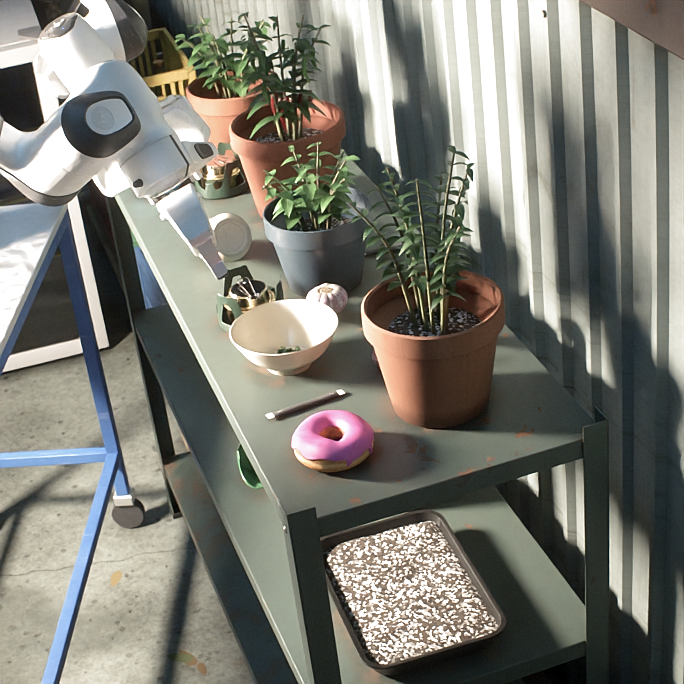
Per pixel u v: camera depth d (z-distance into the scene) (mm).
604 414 1992
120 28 2232
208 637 2804
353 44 2681
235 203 2509
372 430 1824
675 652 1951
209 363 2058
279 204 2167
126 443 3421
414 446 1831
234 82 2587
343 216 2224
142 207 2537
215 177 2527
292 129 2452
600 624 1965
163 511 3175
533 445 1804
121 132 1832
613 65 1665
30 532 3156
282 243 2127
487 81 2090
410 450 1824
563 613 2028
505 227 2143
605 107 1743
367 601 2049
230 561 2780
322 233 2098
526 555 2147
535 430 1832
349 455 1782
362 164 2828
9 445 3465
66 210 2761
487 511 2249
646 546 1962
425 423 1855
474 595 2035
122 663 2762
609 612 2159
